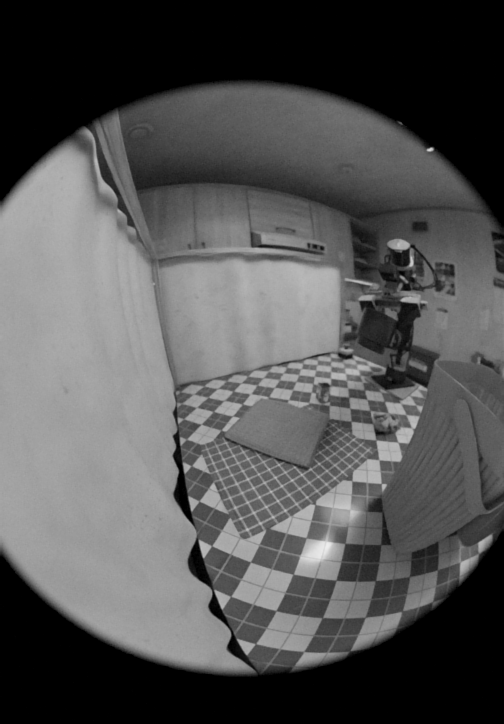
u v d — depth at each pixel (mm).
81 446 95
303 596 129
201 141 429
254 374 901
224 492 348
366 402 591
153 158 485
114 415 143
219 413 629
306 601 119
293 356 1022
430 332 1243
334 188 972
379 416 469
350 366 898
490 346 549
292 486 346
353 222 1267
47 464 57
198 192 804
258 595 143
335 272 909
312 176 849
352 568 153
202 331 790
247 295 804
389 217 1103
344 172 650
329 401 622
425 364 1209
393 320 275
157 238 877
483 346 634
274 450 435
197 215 891
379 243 1433
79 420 98
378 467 339
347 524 238
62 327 83
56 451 69
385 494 237
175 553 178
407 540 121
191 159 611
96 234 135
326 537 226
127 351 256
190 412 645
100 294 175
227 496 338
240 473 394
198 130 315
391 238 1246
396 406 534
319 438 449
